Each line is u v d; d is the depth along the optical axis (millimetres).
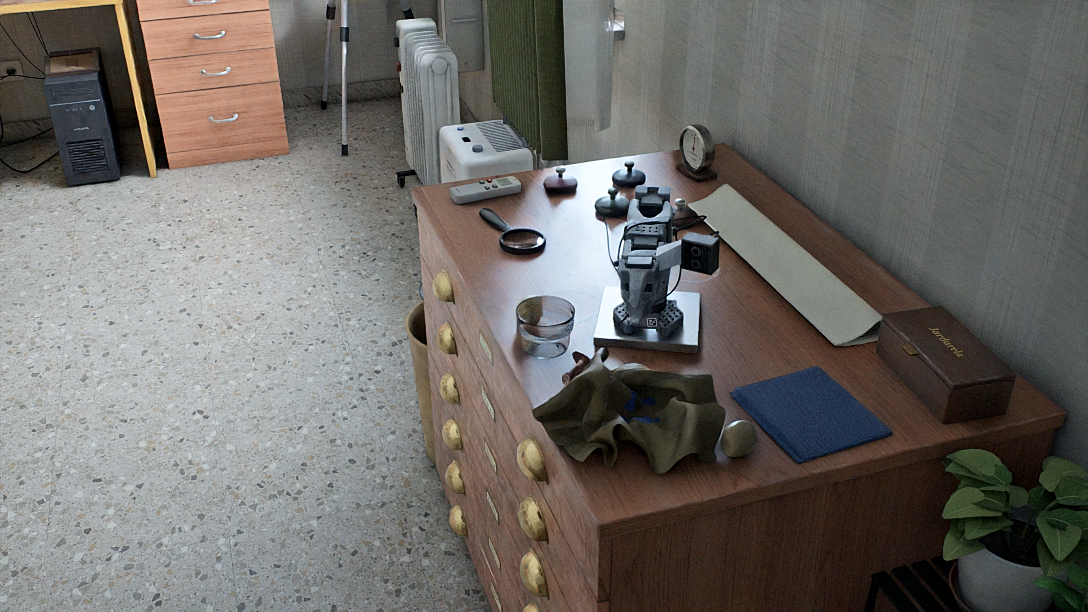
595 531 1325
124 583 2352
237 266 3597
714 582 1451
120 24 3916
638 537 1360
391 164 4326
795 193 2136
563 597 1566
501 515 1893
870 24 1808
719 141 2416
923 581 1606
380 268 3577
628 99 2888
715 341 1666
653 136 2768
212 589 2335
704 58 2417
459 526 2266
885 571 1515
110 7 4454
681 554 1402
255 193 4097
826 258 1895
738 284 1818
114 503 2578
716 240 1300
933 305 1774
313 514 2539
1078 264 1455
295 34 4750
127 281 3515
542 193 2139
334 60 4861
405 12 4479
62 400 2944
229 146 4328
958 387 1448
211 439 2790
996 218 1594
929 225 1748
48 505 2574
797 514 1438
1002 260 1597
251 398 2945
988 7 1536
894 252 1853
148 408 2909
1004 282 1601
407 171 4111
